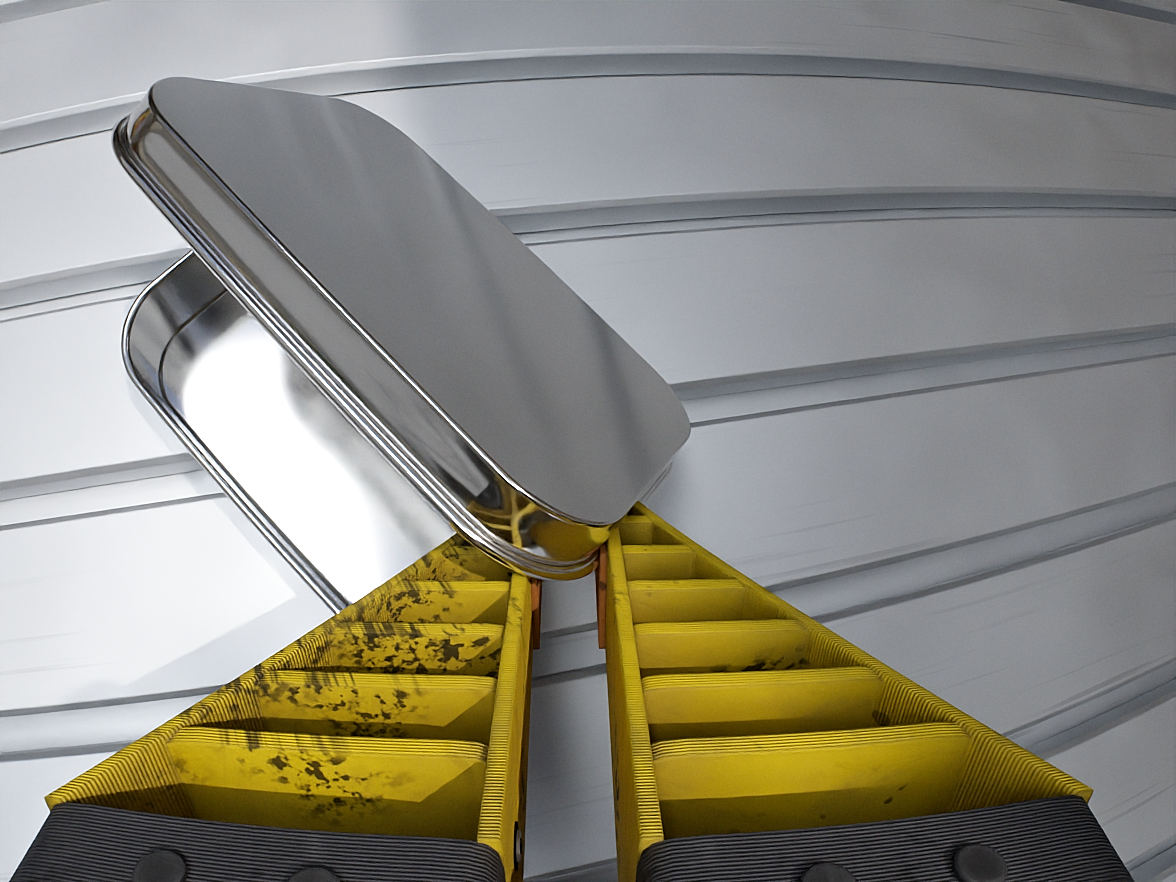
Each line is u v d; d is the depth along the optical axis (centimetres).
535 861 15.0
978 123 22.2
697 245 19.2
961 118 22.1
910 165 21.1
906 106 21.8
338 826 7.1
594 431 11.7
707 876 5.3
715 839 5.7
